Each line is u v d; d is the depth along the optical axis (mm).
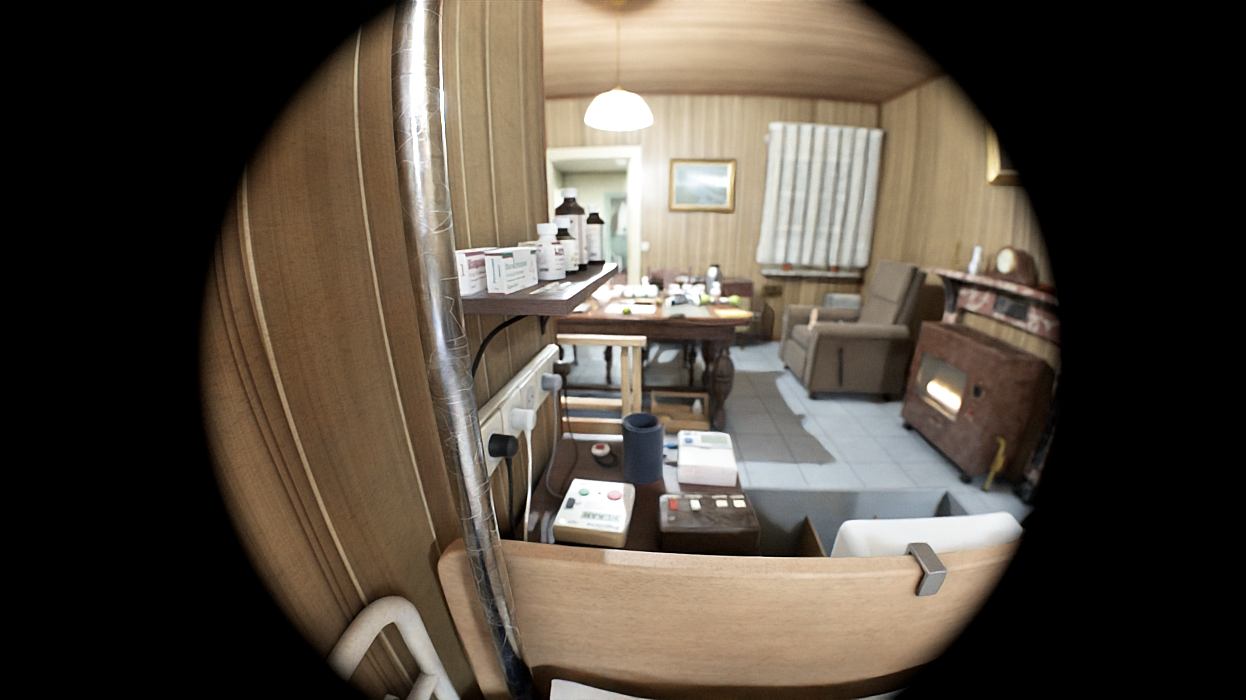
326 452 295
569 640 415
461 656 507
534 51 725
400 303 392
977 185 2043
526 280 505
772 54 2696
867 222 3713
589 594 383
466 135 500
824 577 350
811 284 4198
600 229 812
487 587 331
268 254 234
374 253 347
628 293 2750
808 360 2831
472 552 316
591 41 2578
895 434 2343
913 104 2935
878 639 378
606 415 2430
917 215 3070
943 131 2587
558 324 2293
